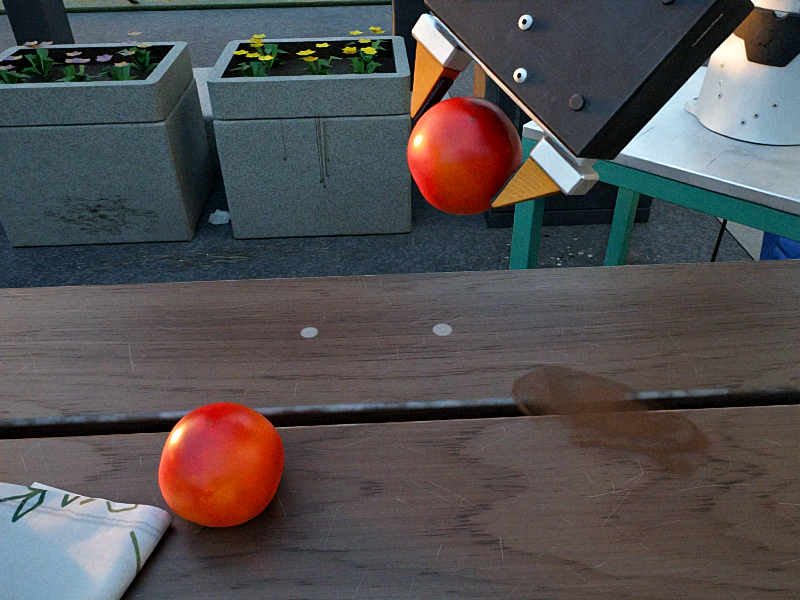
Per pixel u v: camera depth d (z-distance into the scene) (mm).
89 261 1854
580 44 262
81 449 348
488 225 1972
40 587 282
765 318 430
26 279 1785
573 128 269
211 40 3727
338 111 1723
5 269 1826
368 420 376
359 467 336
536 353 405
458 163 304
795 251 1340
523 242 923
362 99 1707
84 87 1657
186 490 283
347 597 280
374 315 439
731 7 244
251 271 1801
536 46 273
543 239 1917
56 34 2204
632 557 293
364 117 1739
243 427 294
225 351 411
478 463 337
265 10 4304
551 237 1926
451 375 390
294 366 399
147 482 330
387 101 1714
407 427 357
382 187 1856
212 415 295
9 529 306
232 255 1865
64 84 1666
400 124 1751
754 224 704
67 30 2285
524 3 274
